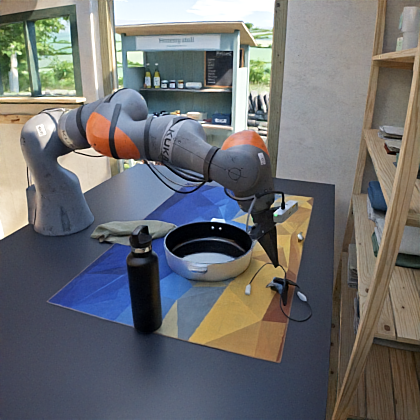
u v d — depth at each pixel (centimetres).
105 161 244.8
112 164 243.1
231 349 81.2
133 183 188.0
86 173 254.3
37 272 109.2
